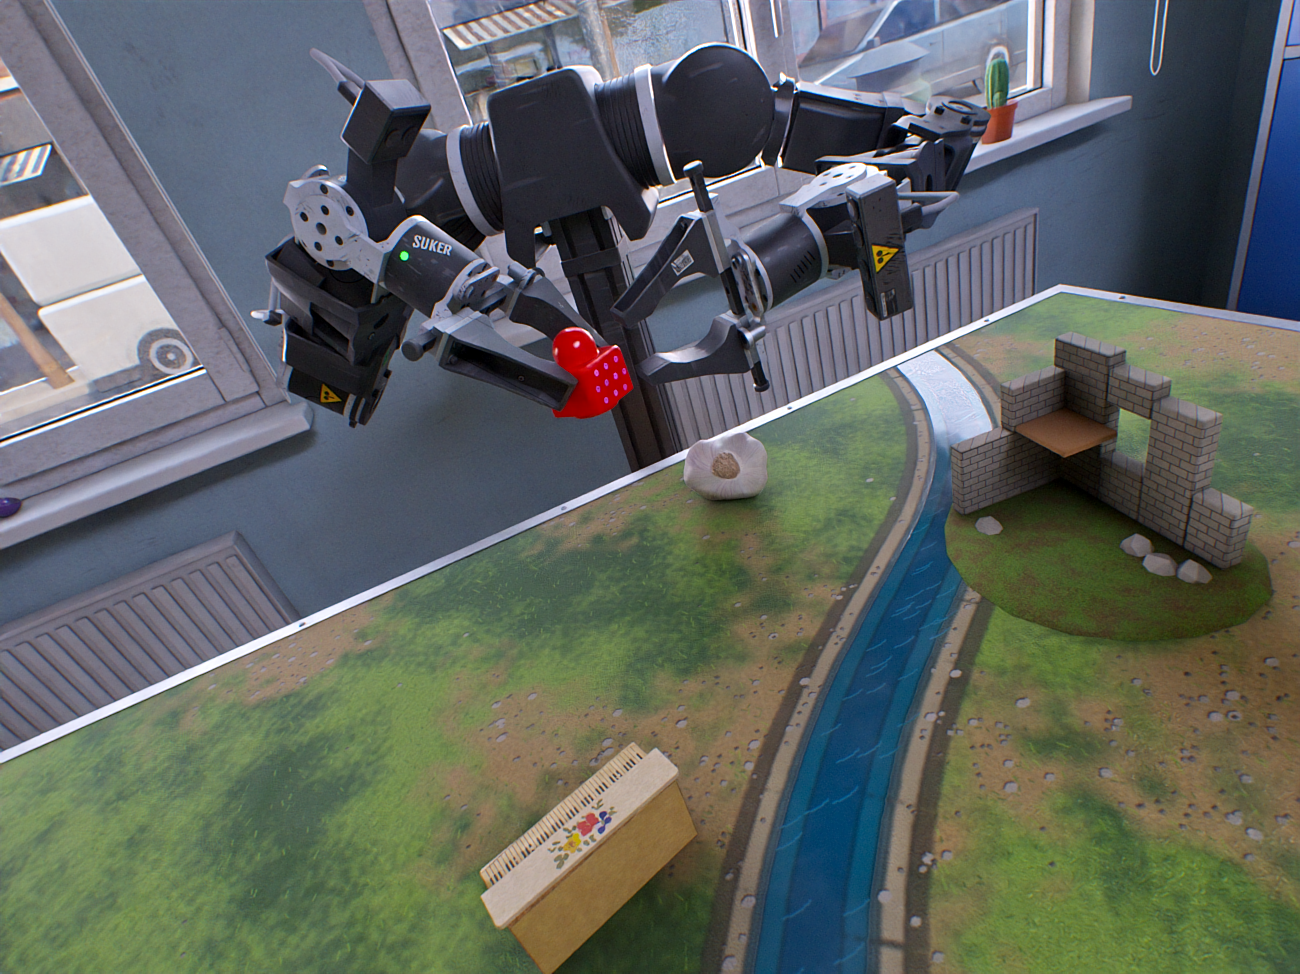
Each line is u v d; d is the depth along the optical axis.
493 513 1.463
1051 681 0.345
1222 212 1.866
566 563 0.556
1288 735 0.293
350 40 1.046
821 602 0.438
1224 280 1.932
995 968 0.252
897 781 0.323
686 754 0.368
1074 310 0.692
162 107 0.999
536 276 0.519
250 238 1.103
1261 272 1.441
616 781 0.311
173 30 0.969
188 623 1.271
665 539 0.546
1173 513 0.386
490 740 0.416
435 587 0.580
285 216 1.108
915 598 0.419
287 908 0.355
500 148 0.619
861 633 0.407
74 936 0.377
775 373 1.515
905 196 0.481
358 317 0.500
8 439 1.153
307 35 1.025
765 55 1.309
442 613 0.544
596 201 0.636
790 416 0.666
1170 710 0.316
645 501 0.605
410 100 0.417
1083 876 0.269
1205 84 1.687
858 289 1.511
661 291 0.461
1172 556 0.386
